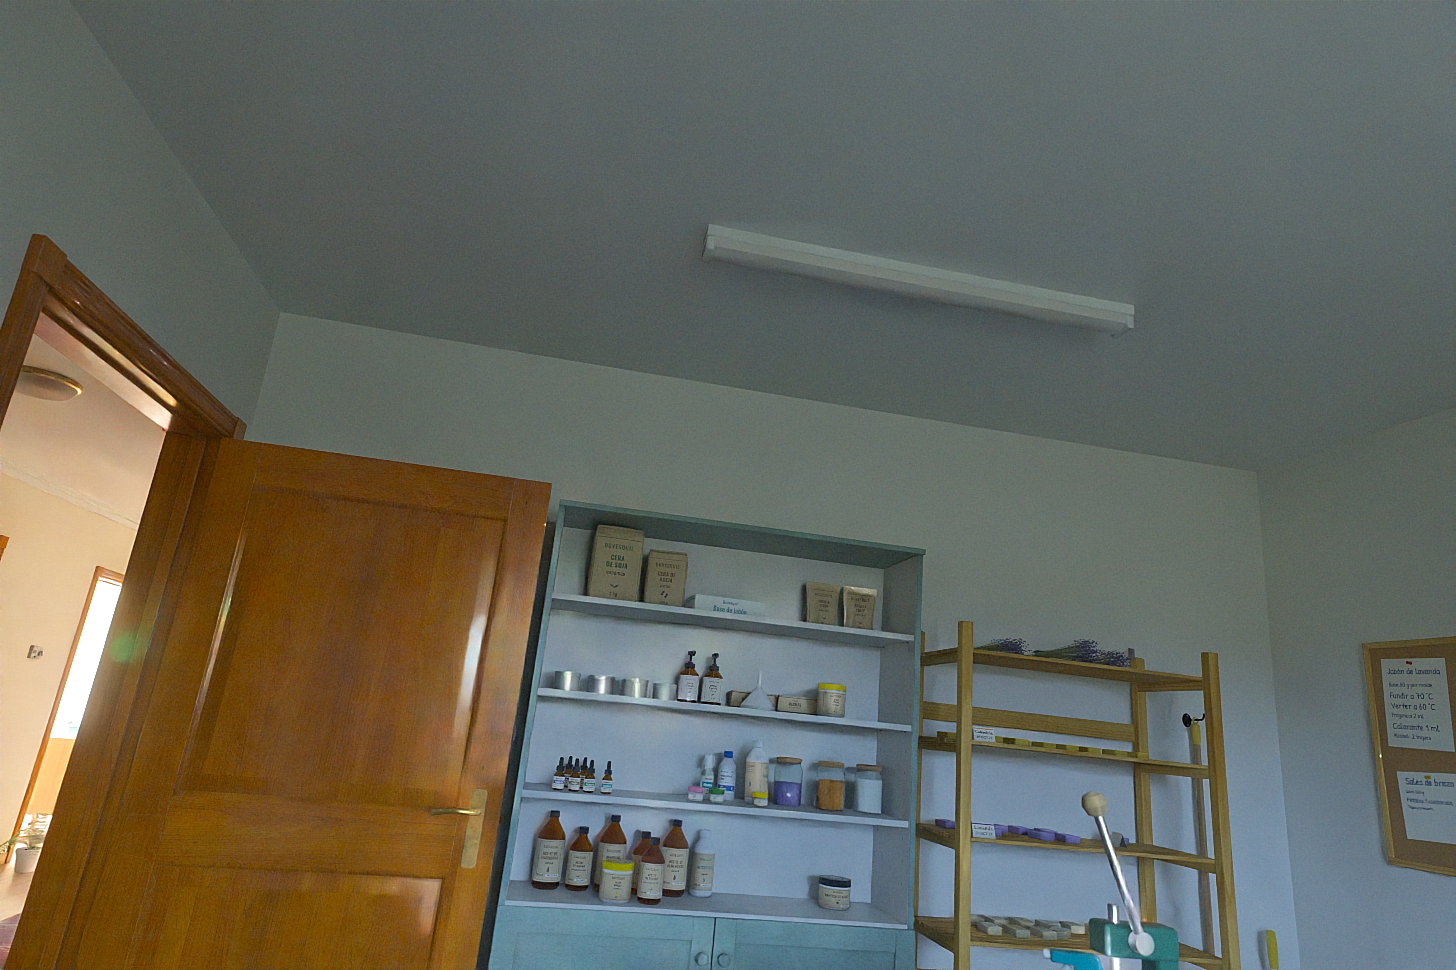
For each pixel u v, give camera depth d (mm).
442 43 1695
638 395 3149
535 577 2692
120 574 7099
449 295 2725
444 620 2612
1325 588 3209
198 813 2366
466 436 2988
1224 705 3308
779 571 3068
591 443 3070
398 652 2564
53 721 6493
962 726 2652
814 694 2984
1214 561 3456
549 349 3054
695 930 2427
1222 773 2784
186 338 2331
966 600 3206
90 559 6673
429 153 2033
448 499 2699
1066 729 3129
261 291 2783
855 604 2989
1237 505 3543
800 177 1985
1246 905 3130
